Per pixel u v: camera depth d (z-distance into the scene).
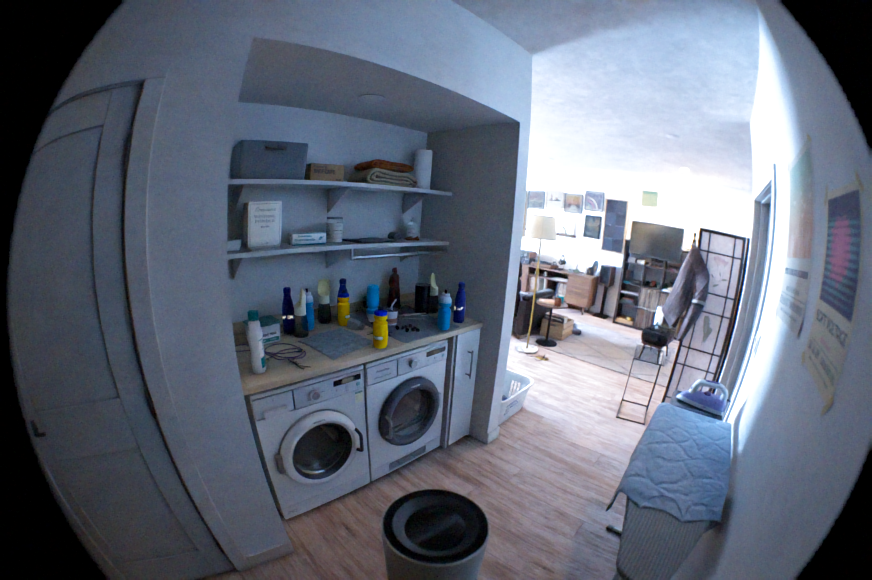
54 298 0.433
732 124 1.870
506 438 2.456
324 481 1.535
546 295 4.788
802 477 0.293
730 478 0.830
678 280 2.410
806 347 0.513
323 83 1.276
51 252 0.401
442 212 2.367
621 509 1.656
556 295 6.324
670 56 1.307
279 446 1.363
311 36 0.868
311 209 1.869
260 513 1.111
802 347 0.547
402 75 1.233
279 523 1.190
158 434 0.772
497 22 1.427
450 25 1.281
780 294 0.885
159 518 0.738
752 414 0.891
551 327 4.695
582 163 5.470
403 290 2.554
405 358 1.859
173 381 0.815
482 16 1.376
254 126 1.464
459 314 2.167
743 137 2.016
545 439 2.446
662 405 1.285
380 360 1.733
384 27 1.055
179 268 0.789
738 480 0.725
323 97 1.478
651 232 4.809
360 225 2.152
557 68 1.938
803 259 0.628
